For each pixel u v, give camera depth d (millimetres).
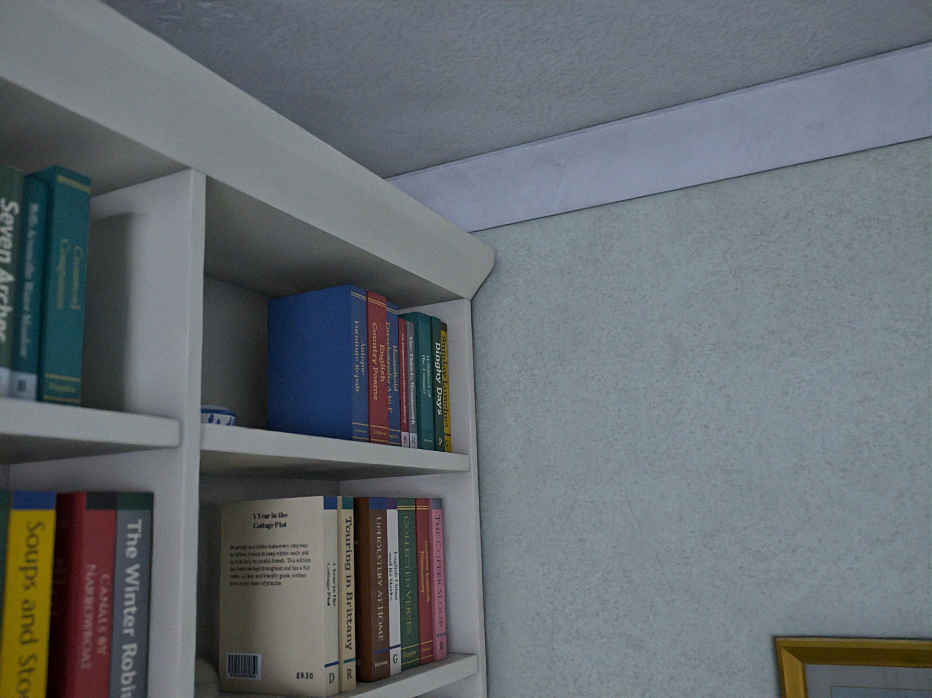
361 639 991
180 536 712
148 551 717
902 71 1017
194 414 741
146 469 742
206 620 1028
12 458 761
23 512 615
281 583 945
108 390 779
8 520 605
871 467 1019
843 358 1052
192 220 769
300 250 1018
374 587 1004
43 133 701
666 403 1143
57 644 654
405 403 1131
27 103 652
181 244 767
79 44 640
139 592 704
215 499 1067
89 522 667
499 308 1280
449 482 1222
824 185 1096
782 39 975
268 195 864
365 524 1014
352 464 988
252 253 1021
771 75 1054
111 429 665
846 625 1004
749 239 1128
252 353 1165
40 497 628
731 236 1139
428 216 1092
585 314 1216
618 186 1207
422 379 1169
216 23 901
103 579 672
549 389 1222
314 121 1125
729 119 1112
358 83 1033
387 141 1191
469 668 1136
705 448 1110
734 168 1139
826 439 1046
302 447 876
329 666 911
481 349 1282
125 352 777
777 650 1002
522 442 1228
